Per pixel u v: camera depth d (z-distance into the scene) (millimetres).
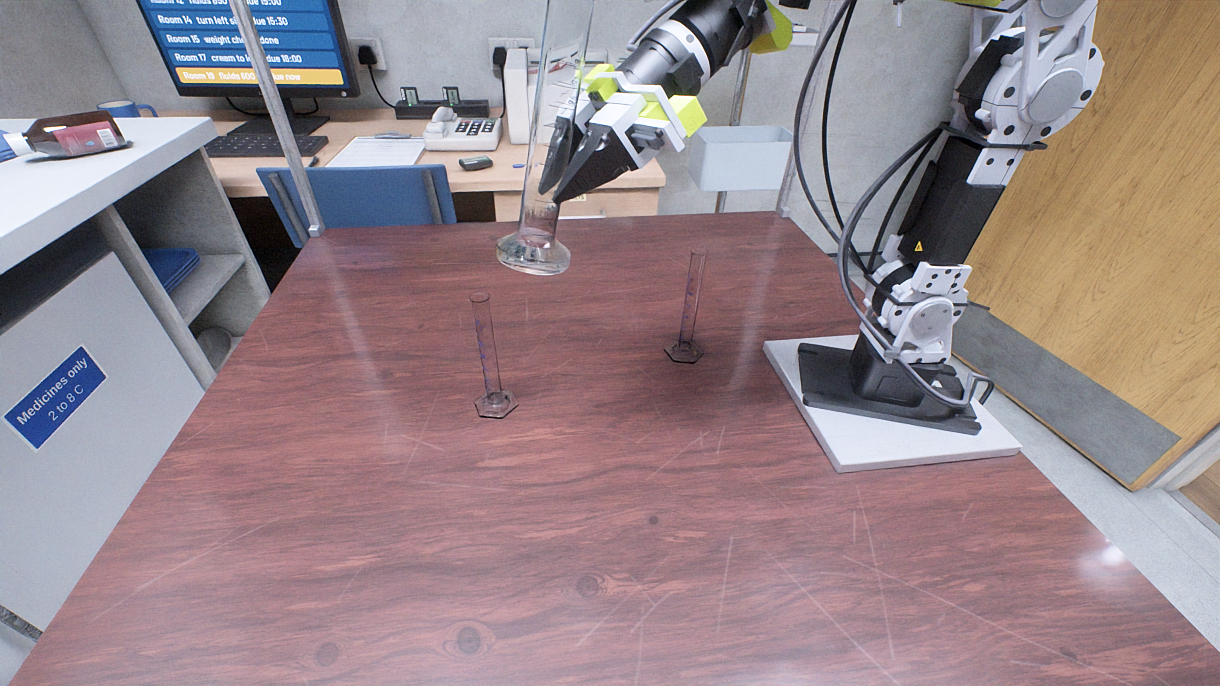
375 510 553
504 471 596
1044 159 1506
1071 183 1451
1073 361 1519
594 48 1683
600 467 603
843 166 2035
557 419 662
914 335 588
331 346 771
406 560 509
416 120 1602
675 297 893
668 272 960
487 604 477
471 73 1690
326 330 802
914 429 635
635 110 362
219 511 548
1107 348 1432
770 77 1797
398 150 1363
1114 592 496
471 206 1870
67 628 454
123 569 497
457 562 508
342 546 519
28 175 773
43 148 800
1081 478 1475
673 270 966
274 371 725
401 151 1357
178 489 569
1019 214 1598
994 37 459
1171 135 1235
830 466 610
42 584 706
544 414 668
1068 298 1505
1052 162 1488
